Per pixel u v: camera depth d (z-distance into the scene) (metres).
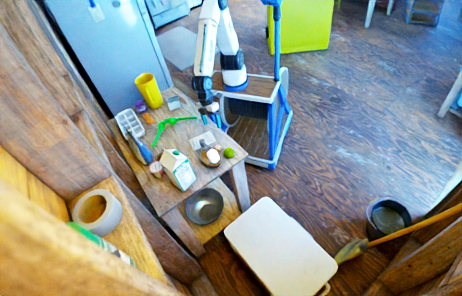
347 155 2.153
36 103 0.470
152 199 1.204
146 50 2.383
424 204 1.747
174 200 1.184
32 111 0.473
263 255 1.345
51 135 0.527
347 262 1.587
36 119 0.487
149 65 2.493
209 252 1.771
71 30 1.877
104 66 2.220
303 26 3.094
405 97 2.524
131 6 2.061
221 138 1.410
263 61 3.335
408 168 1.972
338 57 3.170
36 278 0.198
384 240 1.138
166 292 0.432
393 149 2.119
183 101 1.689
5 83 0.412
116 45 2.179
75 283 0.236
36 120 0.488
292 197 1.966
